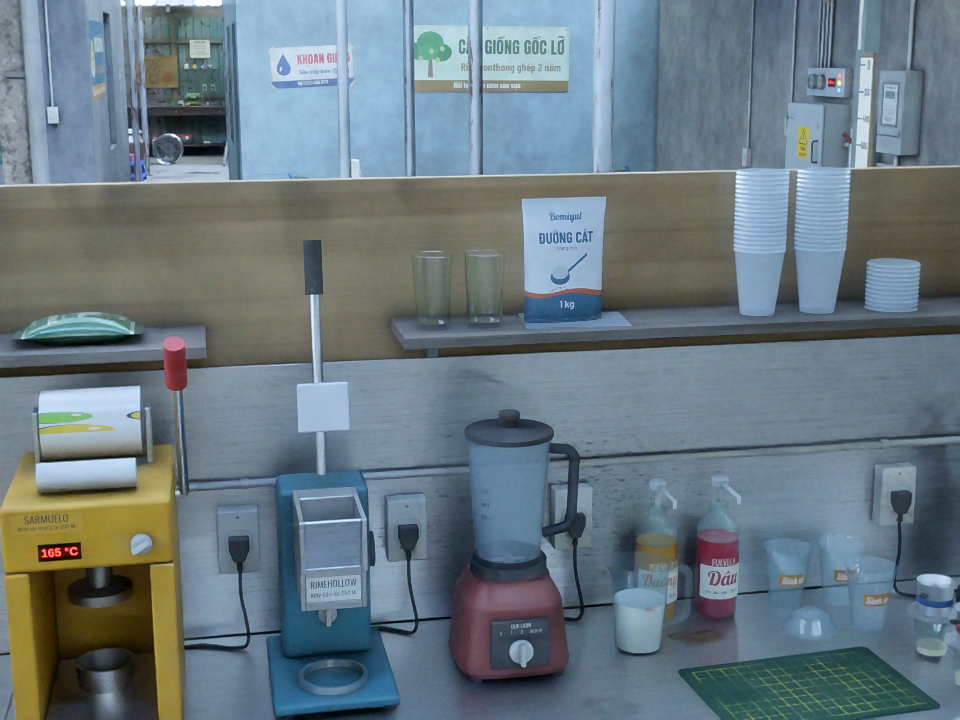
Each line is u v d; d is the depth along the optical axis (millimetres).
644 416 2579
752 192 2396
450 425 2508
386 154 10696
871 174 2571
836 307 2533
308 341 2429
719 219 2531
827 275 2451
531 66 10768
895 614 2600
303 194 2373
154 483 2088
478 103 7402
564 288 2373
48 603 2210
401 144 10702
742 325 2385
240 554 2422
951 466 2731
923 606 2390
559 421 2548
